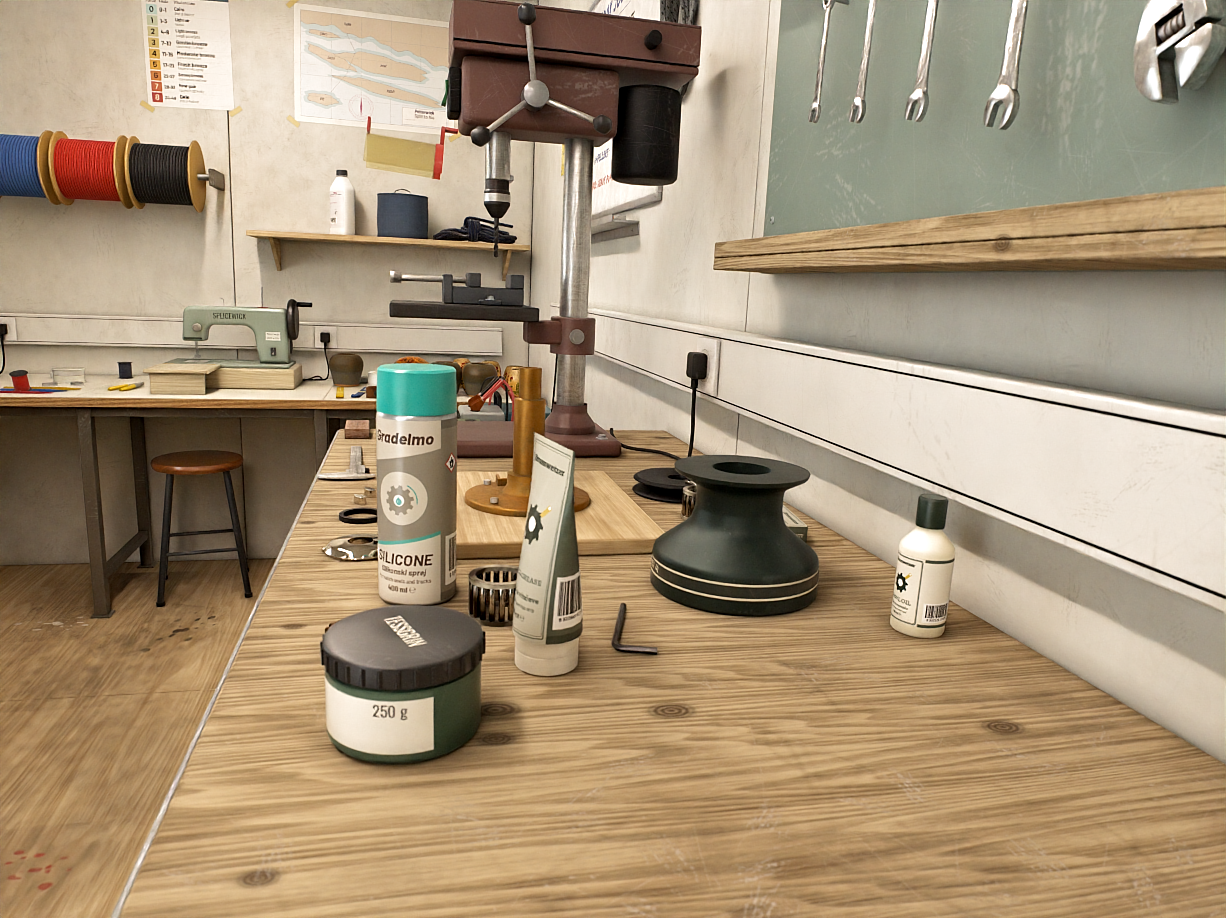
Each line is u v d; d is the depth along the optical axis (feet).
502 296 4.336
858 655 2.122
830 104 3.151
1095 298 2.022
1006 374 2.307
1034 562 2.229
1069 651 2.108
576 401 4.592
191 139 10.119
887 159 2.778
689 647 2.124
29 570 10.494
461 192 10.997
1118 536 1.781
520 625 1.916
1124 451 1.765
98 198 9.488
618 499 3.344
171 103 9.983
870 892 1.267
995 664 2.103
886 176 2.785
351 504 3.303
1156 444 1.688
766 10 3.879
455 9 3.880
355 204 10.720
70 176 9.192
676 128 4.361
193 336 9.700
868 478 3.044
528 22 3.859
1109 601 1.985
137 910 1.156
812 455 3.468
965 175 2.386
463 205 11.038
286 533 11.390
